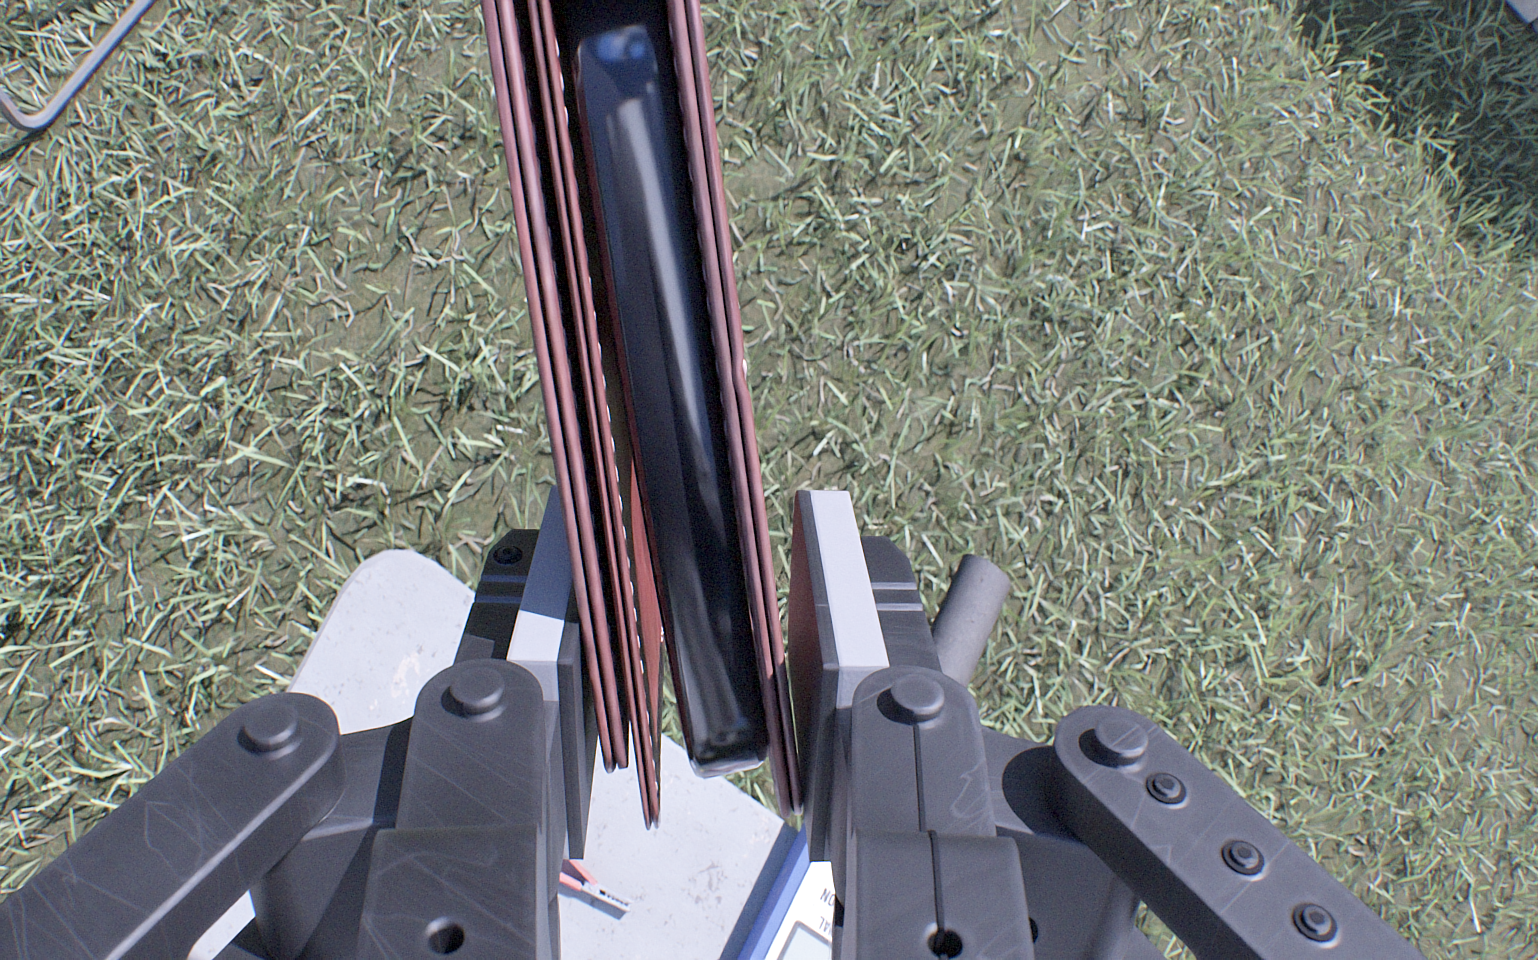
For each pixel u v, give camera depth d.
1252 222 1.337
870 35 1.271
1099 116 1.329
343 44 1.089
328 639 0.503
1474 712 1.295
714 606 0.109
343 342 1.068
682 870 0.522
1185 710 1.210
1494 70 1.488
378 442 1.059
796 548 0.132
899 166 1.227
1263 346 1.305
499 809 0.081
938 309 1.223
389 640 0.510
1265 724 1.209
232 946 0.090
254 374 1.041
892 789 0.086
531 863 0.070
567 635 0.104
